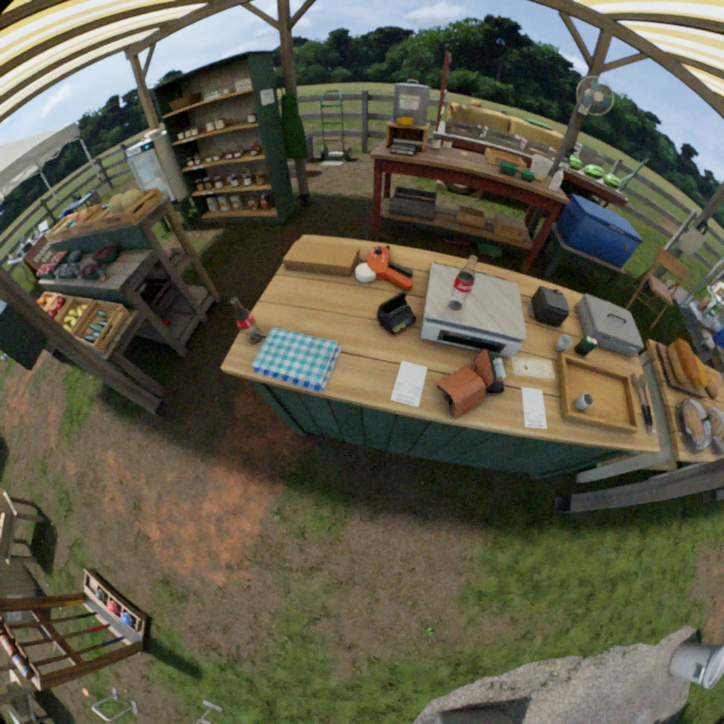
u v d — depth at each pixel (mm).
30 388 1390
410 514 1278
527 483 1357
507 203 3154
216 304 1939
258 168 2296
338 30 33724
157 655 647
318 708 654
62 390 1448
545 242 2345
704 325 2345
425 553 1171
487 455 1068
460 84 29319
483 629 933
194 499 1222
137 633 668
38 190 28229
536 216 2276
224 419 1487
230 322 1867
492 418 669
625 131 35870
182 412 1485
